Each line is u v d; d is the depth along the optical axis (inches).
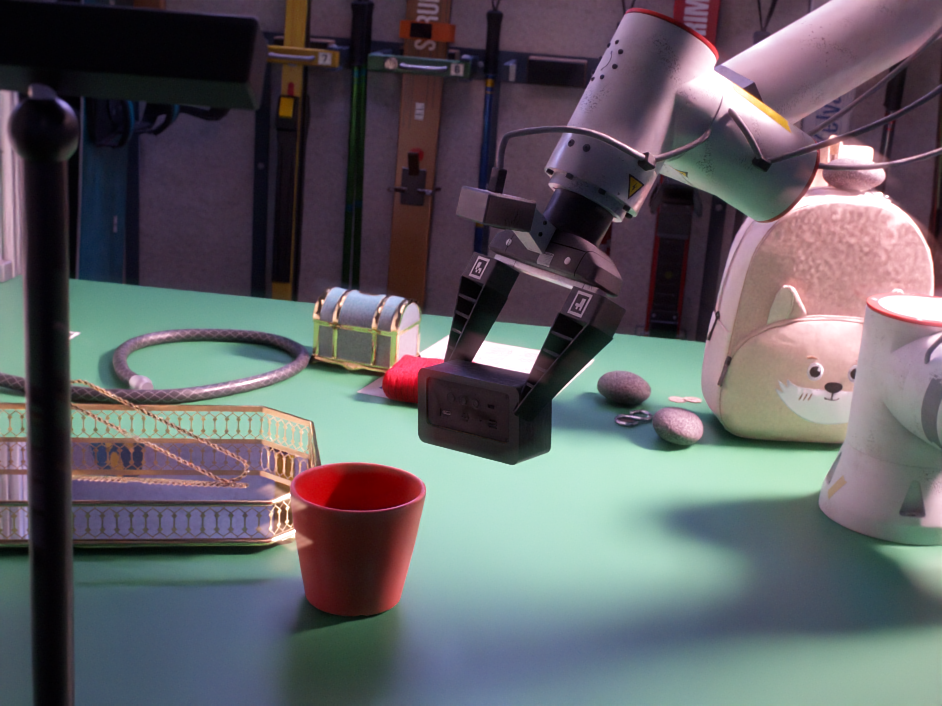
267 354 68.28
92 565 44.28
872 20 45.54
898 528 50.58
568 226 39.97
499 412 39.39
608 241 112.31
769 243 58.14
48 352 21.73
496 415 39.48
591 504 52.25
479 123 113.96
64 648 23.32
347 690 37.93
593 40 110.89
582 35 110.90
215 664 38.79
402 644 40.67
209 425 57.76
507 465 55.65
